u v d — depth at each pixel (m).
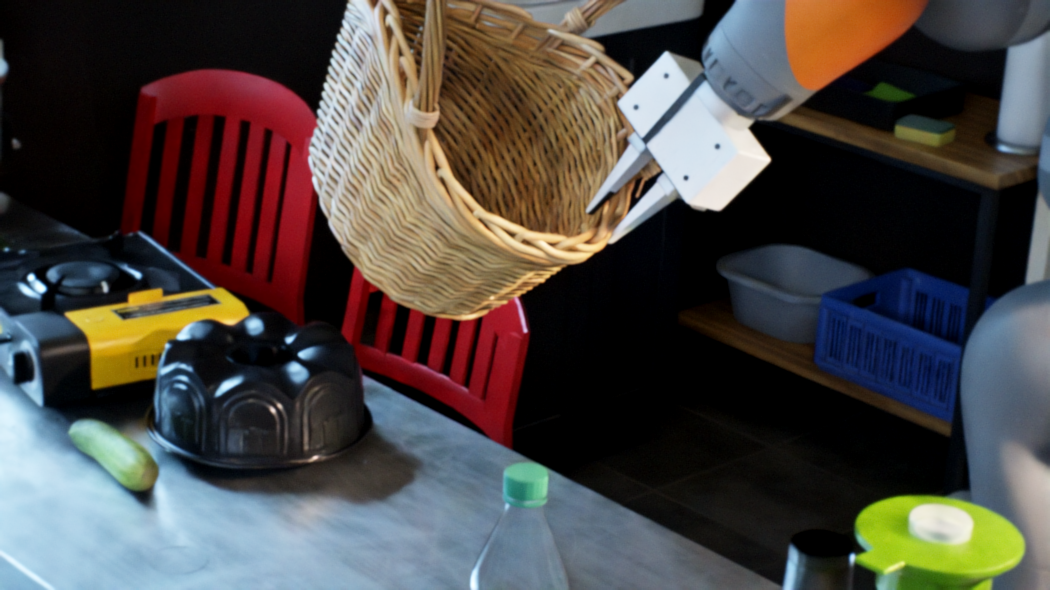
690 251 4.699
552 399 4.190
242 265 3.700
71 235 3.140
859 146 4.093
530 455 4.259
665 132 1.983
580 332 4.175
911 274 4.488
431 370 3.339
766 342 4.501
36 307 2.648
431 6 1.856
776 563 4.015
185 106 3.722
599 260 4.151
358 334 3.414
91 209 3.824
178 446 2.429
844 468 4.416
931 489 4.343
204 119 3.714
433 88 1.896
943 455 4.499
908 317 4.517
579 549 2.301
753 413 4.655
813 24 1.872
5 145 3.238
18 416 2.548
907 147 4.010
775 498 4.271
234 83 3.677
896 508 1.849
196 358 2.455
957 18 1.983
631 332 4.289
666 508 4.207
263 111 3.645
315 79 4.078
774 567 4.000
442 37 1.868
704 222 4.702
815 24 1.871
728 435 4.541
